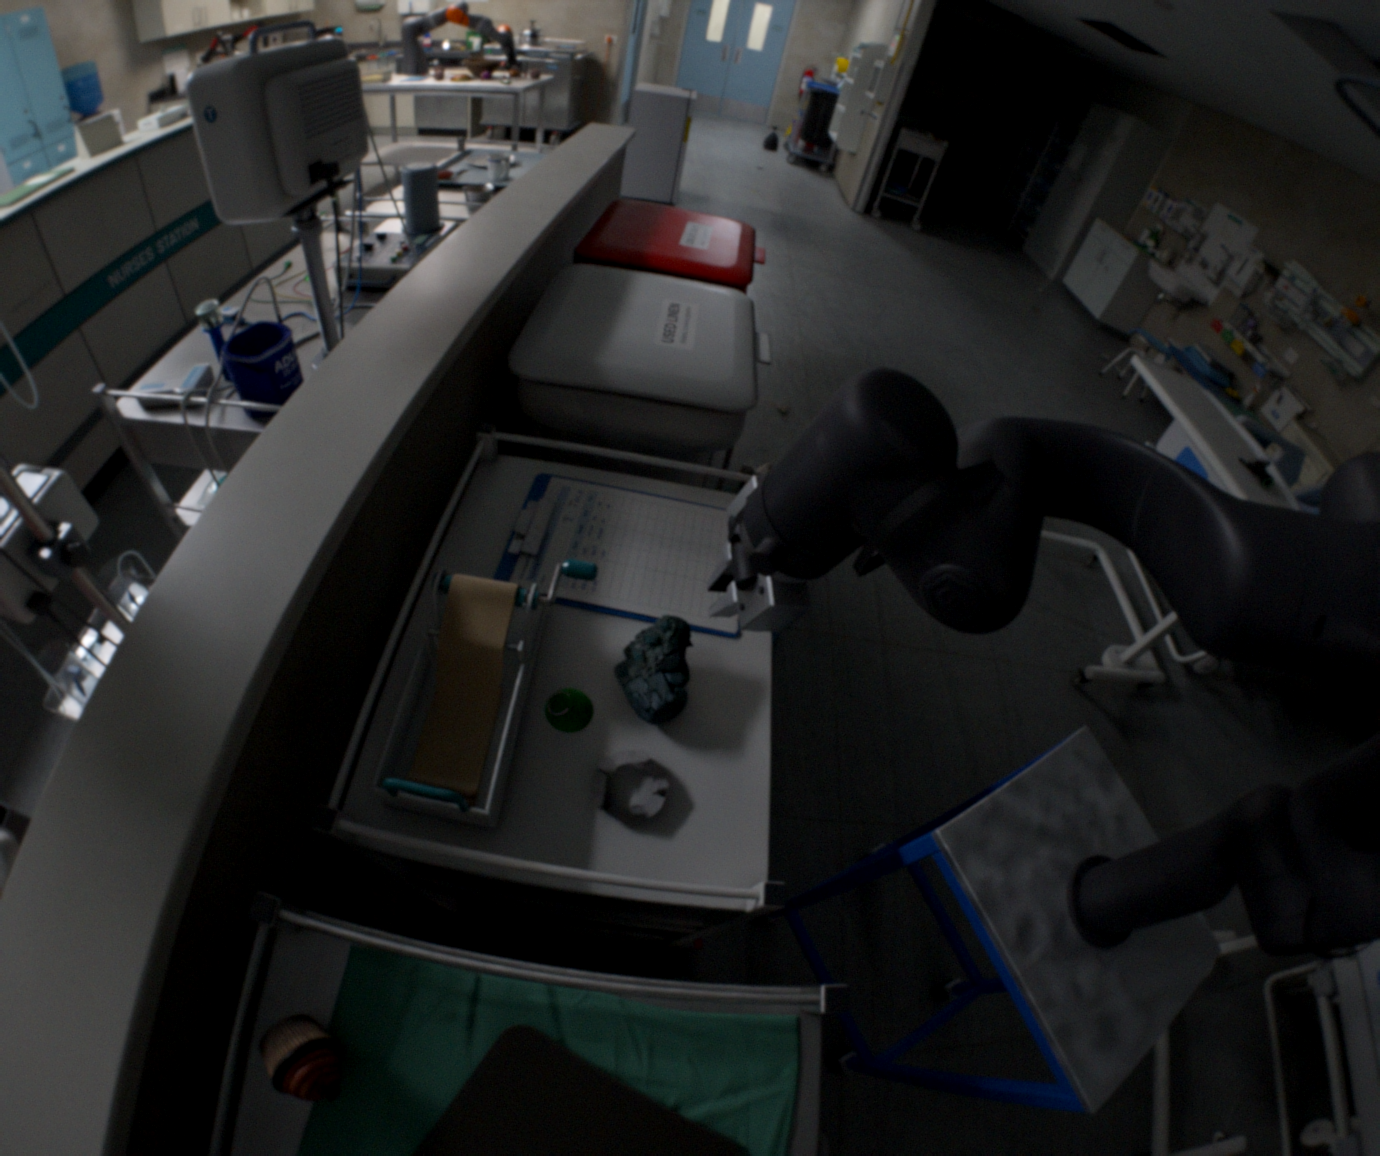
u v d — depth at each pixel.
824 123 5.429
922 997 1.214
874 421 0.271
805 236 4.146
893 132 4.499
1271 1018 1.097
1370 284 2.131
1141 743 1.801
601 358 0.989
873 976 1.236
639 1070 0.396
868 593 1.979
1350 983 0.845
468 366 0.930
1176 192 3.843
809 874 1.376
